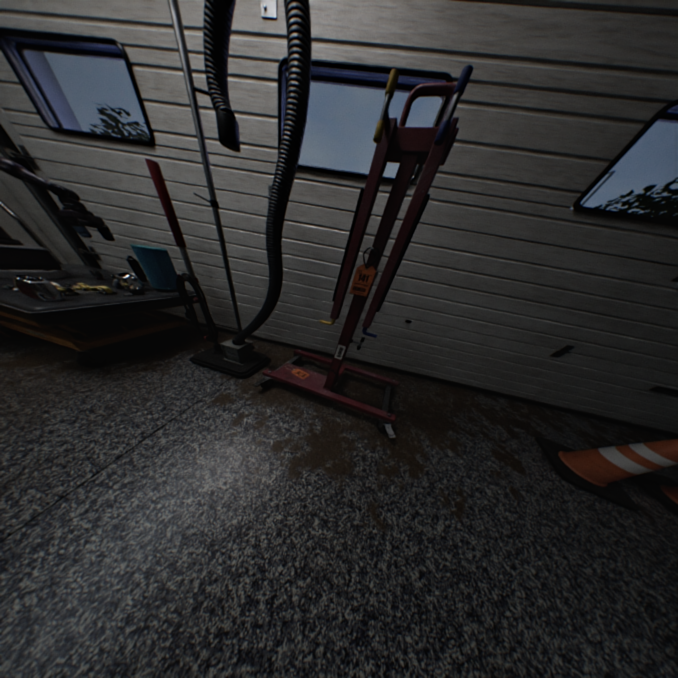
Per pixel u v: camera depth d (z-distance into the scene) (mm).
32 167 913
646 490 773
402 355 1233
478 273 817
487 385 1253
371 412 774
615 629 419
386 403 865
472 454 791
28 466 500
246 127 660
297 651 332
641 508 700
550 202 626
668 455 612
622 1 404
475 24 454
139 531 429
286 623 355
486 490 659
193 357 1002
